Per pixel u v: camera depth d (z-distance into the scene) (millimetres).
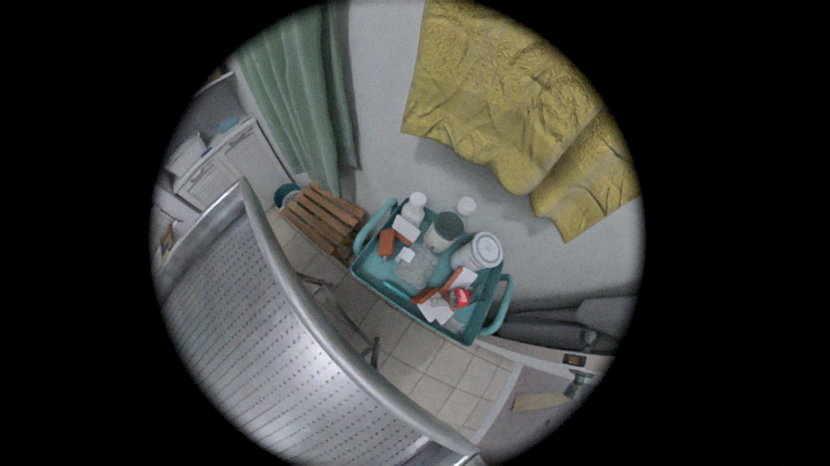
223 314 223
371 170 520
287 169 1128
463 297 346
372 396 164
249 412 139
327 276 1071
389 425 186
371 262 455
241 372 185
